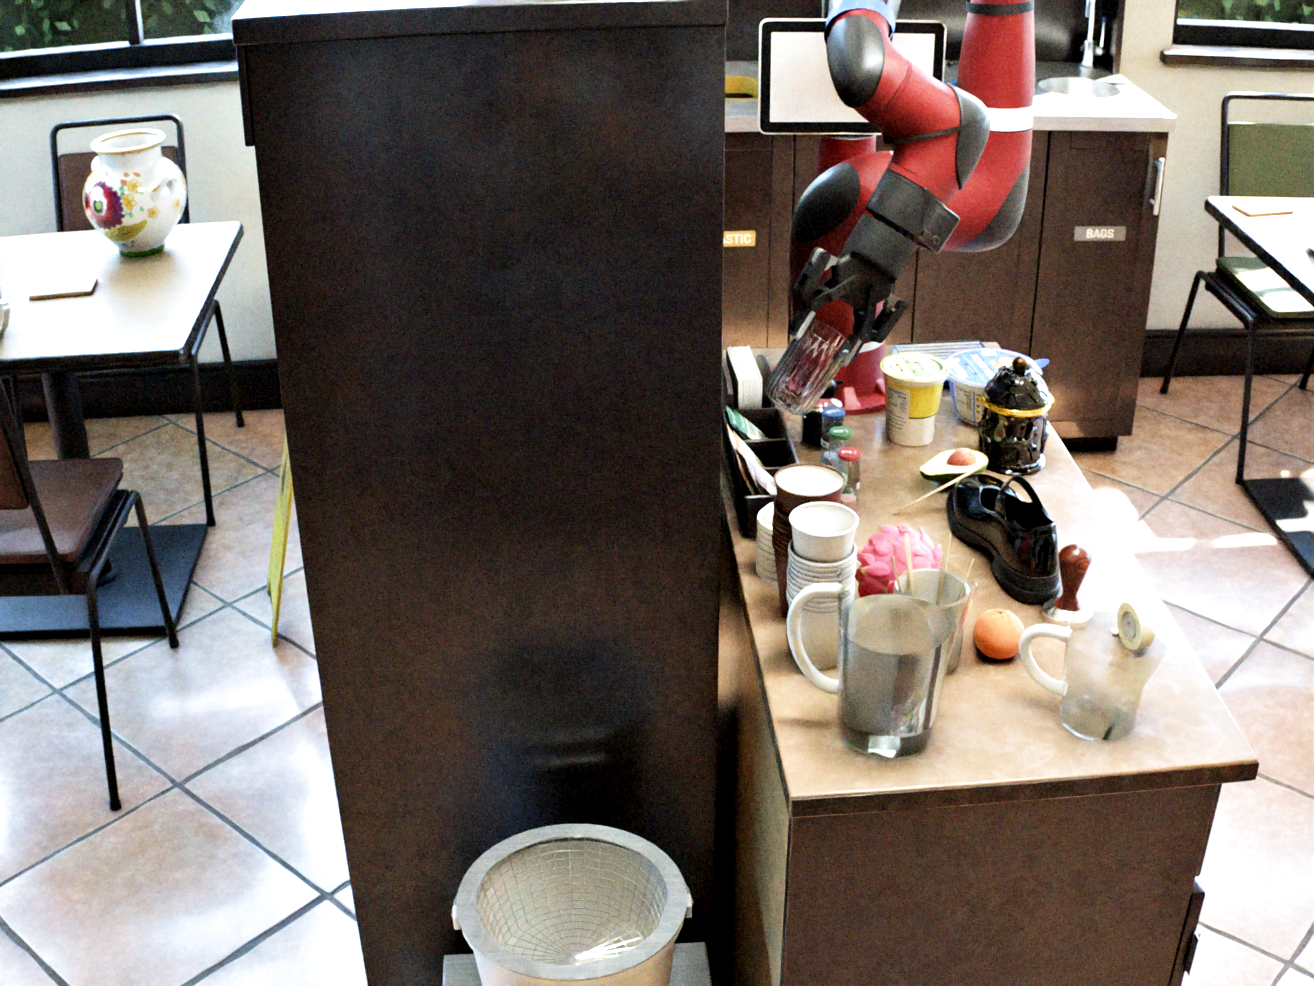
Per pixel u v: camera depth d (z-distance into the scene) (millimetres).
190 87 3934
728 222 3688
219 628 3417
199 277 3250
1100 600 1898
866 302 1884
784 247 3725
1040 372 2292
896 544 1807
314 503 1856
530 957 2058
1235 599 3505
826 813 1601
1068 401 3987
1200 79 4141
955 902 1696
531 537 1902
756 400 2232
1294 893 2665
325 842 2813
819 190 2169
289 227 1692
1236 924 2605
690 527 1914
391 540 1888
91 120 3800
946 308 3837
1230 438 4211
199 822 2853
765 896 1862
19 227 4065
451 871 2143
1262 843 2785
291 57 1602
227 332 4269
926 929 1712
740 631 2015
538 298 1757
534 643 1975
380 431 1819
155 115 3814
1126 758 1631
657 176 1701
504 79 1635
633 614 1966
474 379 1798
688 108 1667
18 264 3356
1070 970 1767
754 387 2222
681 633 1985
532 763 2064
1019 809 1639
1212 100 4172
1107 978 1780
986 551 1999
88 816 2858
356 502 1860
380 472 1844
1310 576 3590
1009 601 1898
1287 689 3200
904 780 1607
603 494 1882
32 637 3377
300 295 1731
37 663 3291
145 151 3254
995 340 3889
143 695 3197
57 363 2908
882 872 1664
